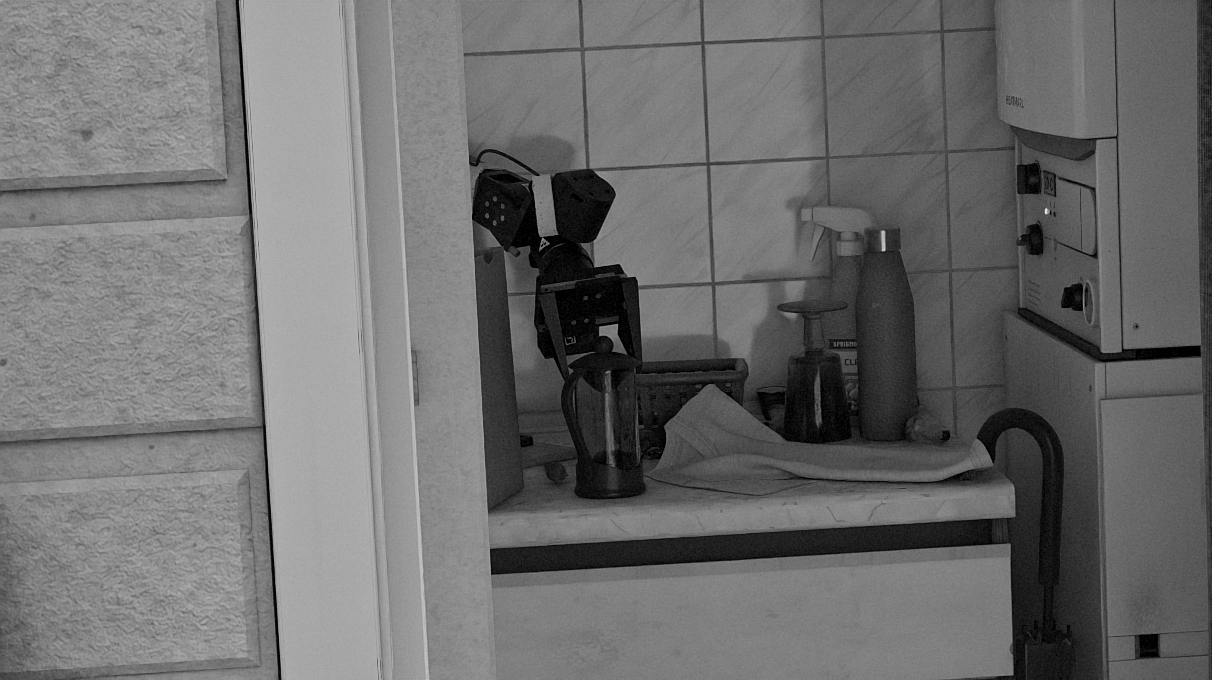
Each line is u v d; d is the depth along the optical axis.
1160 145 3.249
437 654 2.151
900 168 3.747
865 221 3.639
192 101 0.882
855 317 3.646
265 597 0.907
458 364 2.126
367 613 0.902
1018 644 3.287
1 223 0.887
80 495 0.896
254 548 0.905
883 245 3.533
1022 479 3.702
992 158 3.754
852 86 3.729
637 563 3.281
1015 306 3.780
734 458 3.362
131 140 0.882
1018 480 3.728
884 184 3.748
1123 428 3.271
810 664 3.266
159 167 0.883
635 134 3.718
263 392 0.892
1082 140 3.283
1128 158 3.248
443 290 2.118
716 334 3.757
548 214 3.358
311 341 0.890
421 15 2.093
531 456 3.499
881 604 3.264
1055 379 3.478
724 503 3.218
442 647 2.151
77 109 0.880
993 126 3.748
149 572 0.900
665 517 3.211
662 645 3.252
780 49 3.717
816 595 3.257
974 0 3.727
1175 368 3.277
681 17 3.703
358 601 0.901
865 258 3.551
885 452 3.387
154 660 0.904
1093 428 3.295
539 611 3.237
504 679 3.244
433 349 2.123
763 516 3.218
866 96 3.732
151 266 0.887
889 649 3.271
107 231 0.885
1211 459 2.573
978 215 3.762
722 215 3.738
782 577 3.252
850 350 3.651
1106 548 3.287
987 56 3.737
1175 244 3.264
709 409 3.519
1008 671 3.283
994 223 3.764
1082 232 3.353
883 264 3.534
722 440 3.494
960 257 3.767
